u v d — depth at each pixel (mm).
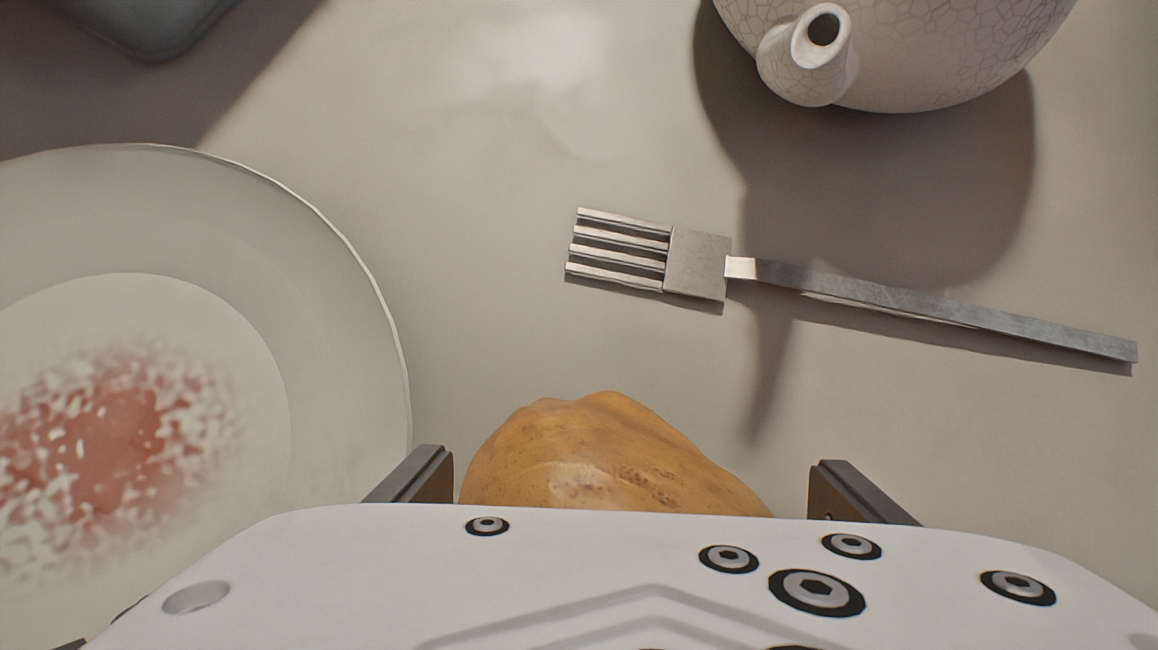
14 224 203
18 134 229
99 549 180
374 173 226
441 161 228
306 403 192
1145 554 189
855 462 196
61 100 234
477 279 214
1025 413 202
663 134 233
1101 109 241
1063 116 239
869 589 57
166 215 206
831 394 203
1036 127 237
